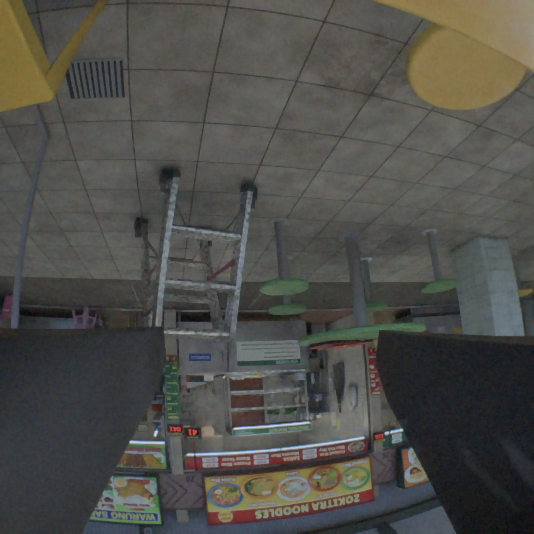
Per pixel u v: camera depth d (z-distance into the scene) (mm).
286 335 5474
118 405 69
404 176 1986
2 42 477
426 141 1659
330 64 1201
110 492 3904
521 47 252
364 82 1290
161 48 1071
